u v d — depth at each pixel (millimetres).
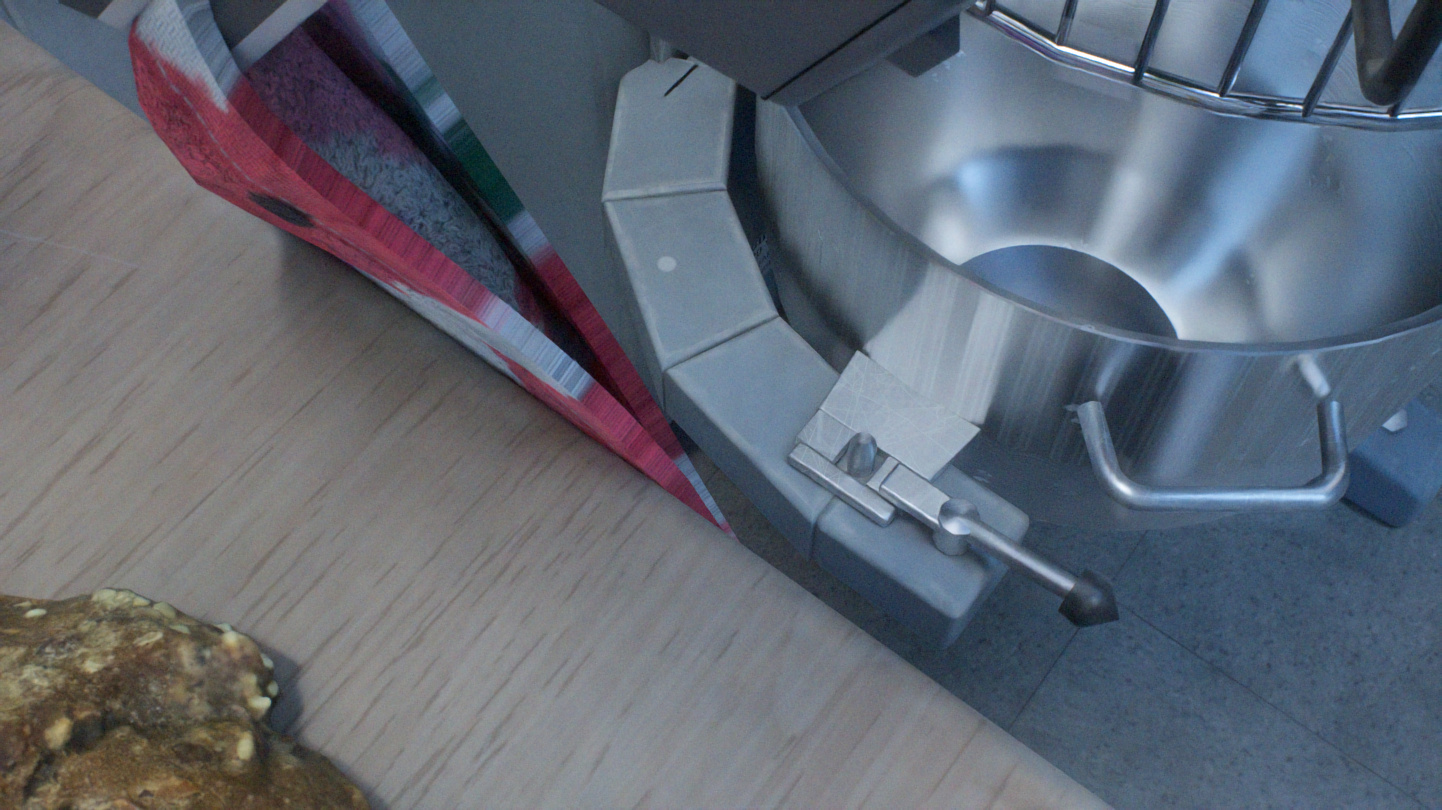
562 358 221
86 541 230
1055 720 1128
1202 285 932
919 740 217
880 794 213
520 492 236
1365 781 1109
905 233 600
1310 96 444
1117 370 600
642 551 231
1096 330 575
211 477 236
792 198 676
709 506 280
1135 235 955
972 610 657
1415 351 615
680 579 229
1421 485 1160
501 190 230
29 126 270
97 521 232
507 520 233
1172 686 1143
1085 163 958
